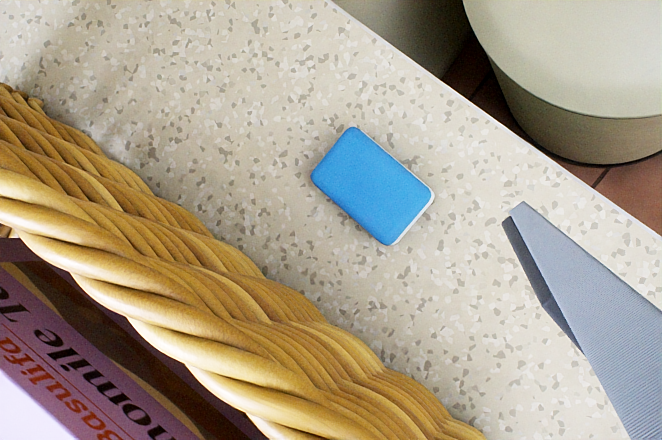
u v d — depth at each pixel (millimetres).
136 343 266
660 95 650
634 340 71
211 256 226
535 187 253
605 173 1112
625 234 246
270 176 276
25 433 204
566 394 250
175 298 147
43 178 180
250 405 139
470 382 258
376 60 267
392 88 265
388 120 266
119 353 253
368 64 268
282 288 254
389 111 266
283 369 142
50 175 182
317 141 272
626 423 63
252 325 175
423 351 262
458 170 260
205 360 141
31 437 203
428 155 262
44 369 218
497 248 256
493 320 256
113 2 292
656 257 244
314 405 139
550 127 862
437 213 261
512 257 255
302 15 274
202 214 282
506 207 256
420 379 262
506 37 677
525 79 682
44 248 151
